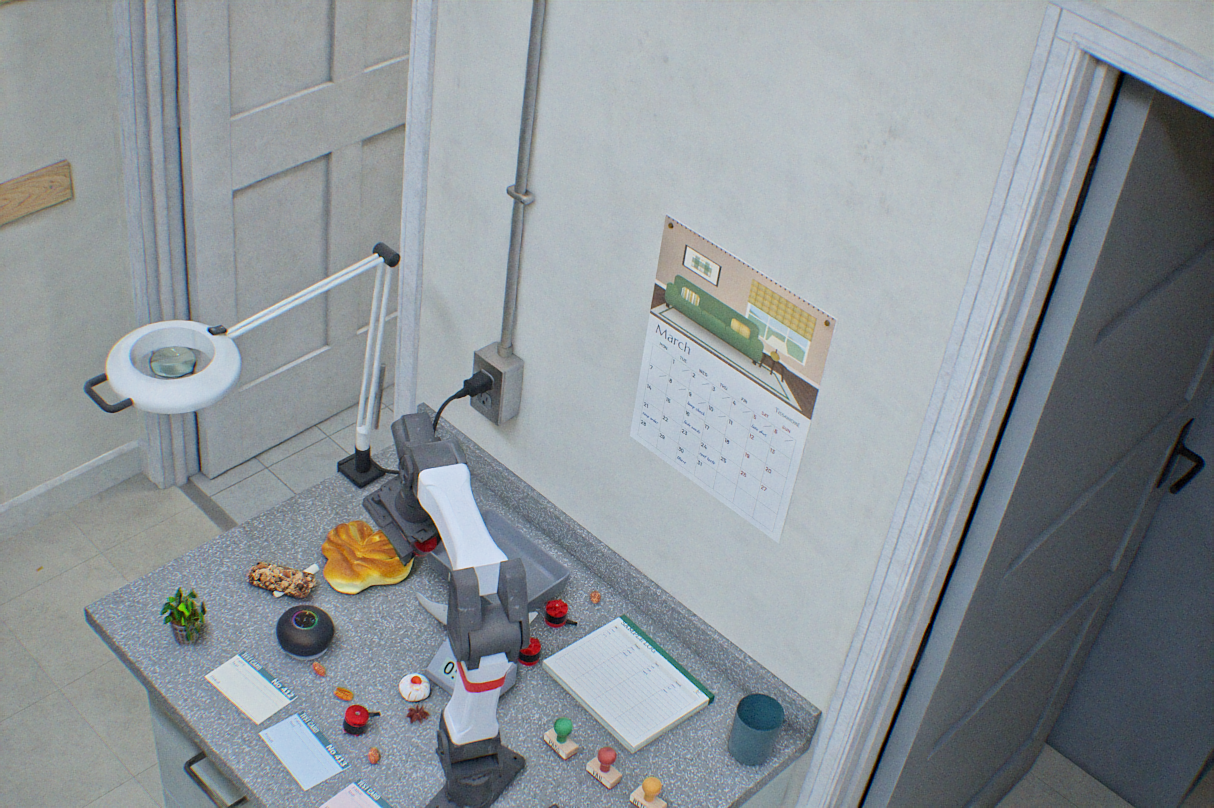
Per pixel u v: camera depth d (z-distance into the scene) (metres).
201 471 3.855
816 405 2.047
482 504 2.637
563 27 2.096
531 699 2.321
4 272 3.197
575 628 2.444
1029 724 3.150
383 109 3.600
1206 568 2.966
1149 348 2.240
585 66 2.097
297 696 2.266
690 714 2.327
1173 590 3.047
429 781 2.180
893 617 2.090
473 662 1.899
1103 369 2.039
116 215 3.352
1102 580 2.873
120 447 3.740
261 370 3.782
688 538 2.359
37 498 3.599
